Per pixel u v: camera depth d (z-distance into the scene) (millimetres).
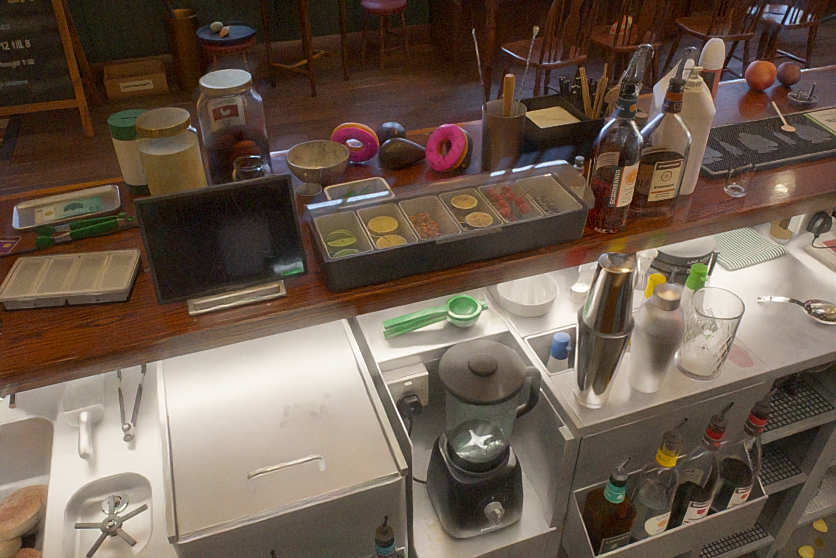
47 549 1033
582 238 1287
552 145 1471
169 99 4470
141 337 1073
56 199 1405
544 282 1446
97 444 1194
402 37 4849
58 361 1033
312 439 1113
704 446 1225
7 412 1254
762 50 4845
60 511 1086
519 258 1237
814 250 1638
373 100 4427
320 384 1211
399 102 4398
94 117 4252
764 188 1433
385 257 1143
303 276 1198
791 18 4217
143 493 1159
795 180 1460
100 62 4613
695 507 1285
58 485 1126
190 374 1243
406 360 1304
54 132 4083
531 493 1388
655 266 1471
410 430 1343
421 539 1308
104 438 1205
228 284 1140
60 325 1098
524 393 1342
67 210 1370
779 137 1599
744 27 4057
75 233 1279
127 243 1285
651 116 1402
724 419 1194
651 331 1124
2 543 1134
